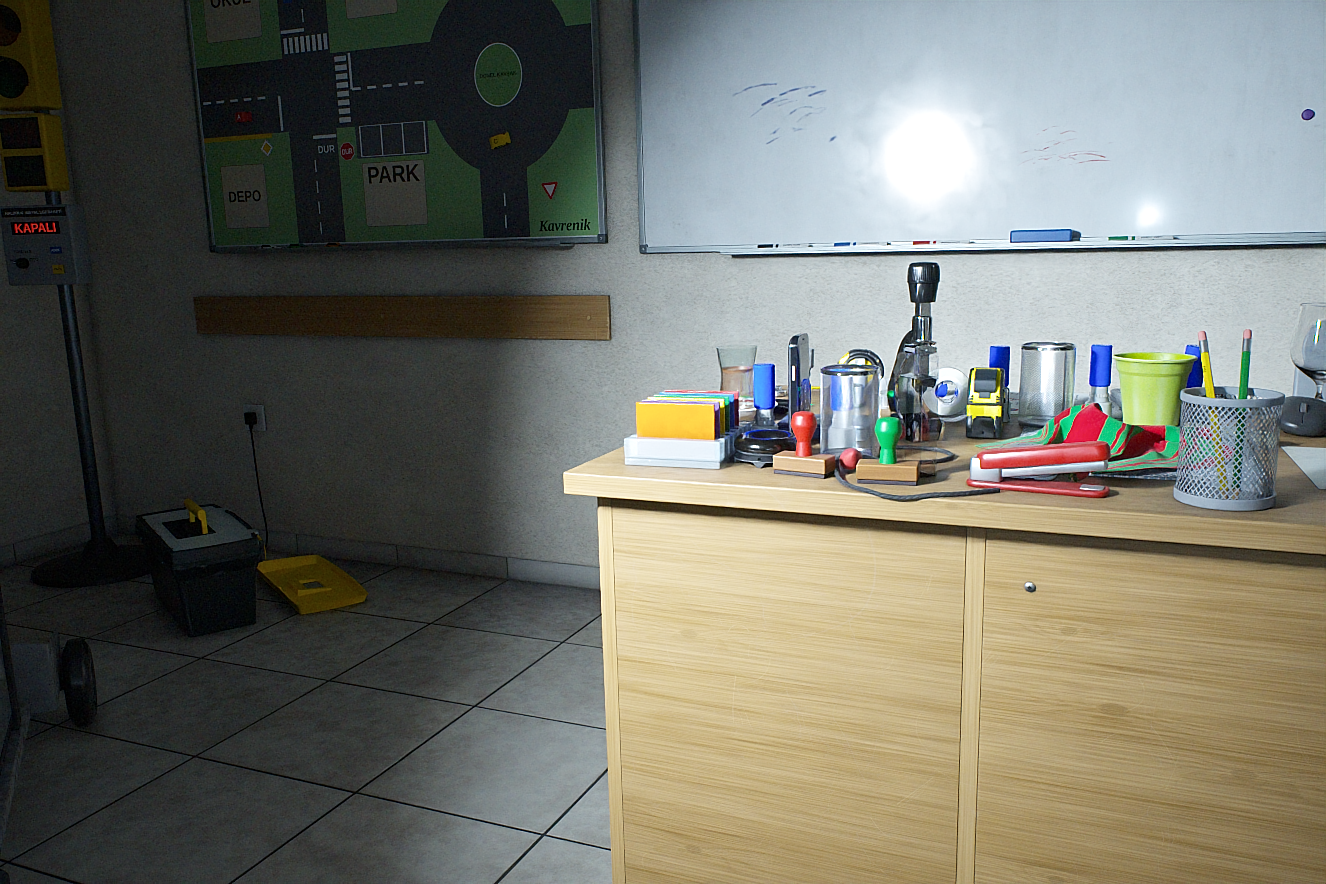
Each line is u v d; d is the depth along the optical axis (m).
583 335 2.971
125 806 1.986
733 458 1.219
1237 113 2.256
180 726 2.311
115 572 3.341
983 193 2.486
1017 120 2.428
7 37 3.029
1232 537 0.919
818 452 1.239
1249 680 0.972
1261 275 2.308
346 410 3.373
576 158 2.878
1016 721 1.065
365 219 3.188
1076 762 1.049
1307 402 1.269
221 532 2.944
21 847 1.859
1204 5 2.243
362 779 2.061
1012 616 1.047
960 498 1.012
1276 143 2.238
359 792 2.016
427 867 1.766
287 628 2.881
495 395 3.141
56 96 3.134
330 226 3.244
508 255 3.035
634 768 1.258
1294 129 2.221
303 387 3.424
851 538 1.098
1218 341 2.364
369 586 3.213
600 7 2.787
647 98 2.767
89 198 3.640
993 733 1.077
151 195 3.527
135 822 1.929
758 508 1.089
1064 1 2.345
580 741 2.192
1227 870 1.012
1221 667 0.980
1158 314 2.402
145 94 3.455
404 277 3.190
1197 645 0.984
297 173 3.255
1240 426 0.928
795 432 1.119
